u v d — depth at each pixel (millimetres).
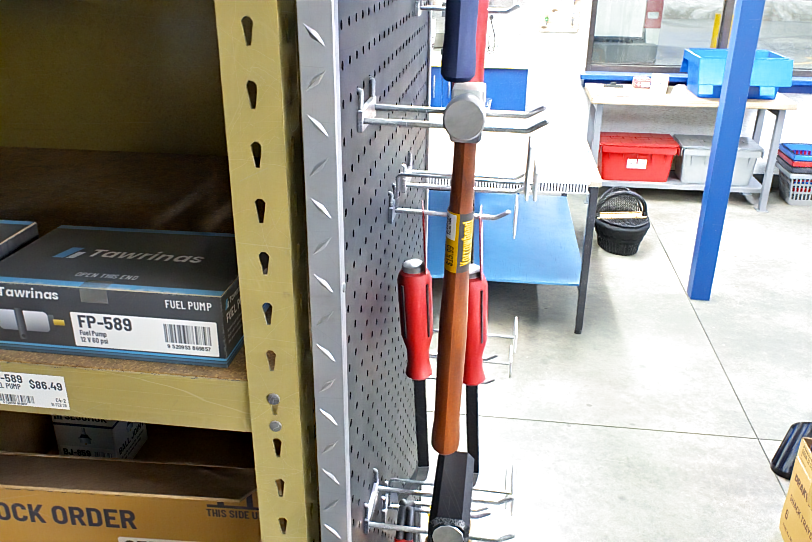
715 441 2593
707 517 2251
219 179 1021
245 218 502
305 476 589
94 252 623
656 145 4810
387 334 789
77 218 876
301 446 570
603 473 2434
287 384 550
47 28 1095
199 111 1114
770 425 2681
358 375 624
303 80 458
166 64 1092
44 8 1084
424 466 868
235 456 1070
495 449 2545
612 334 3294
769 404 2803
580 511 2271
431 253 3538
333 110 462
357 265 590
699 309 3523
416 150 961
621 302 3587
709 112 5128
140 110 1125
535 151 3424
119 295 560
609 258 4083
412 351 804
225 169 1066
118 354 581
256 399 559
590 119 5082
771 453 2534
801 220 4660
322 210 488
